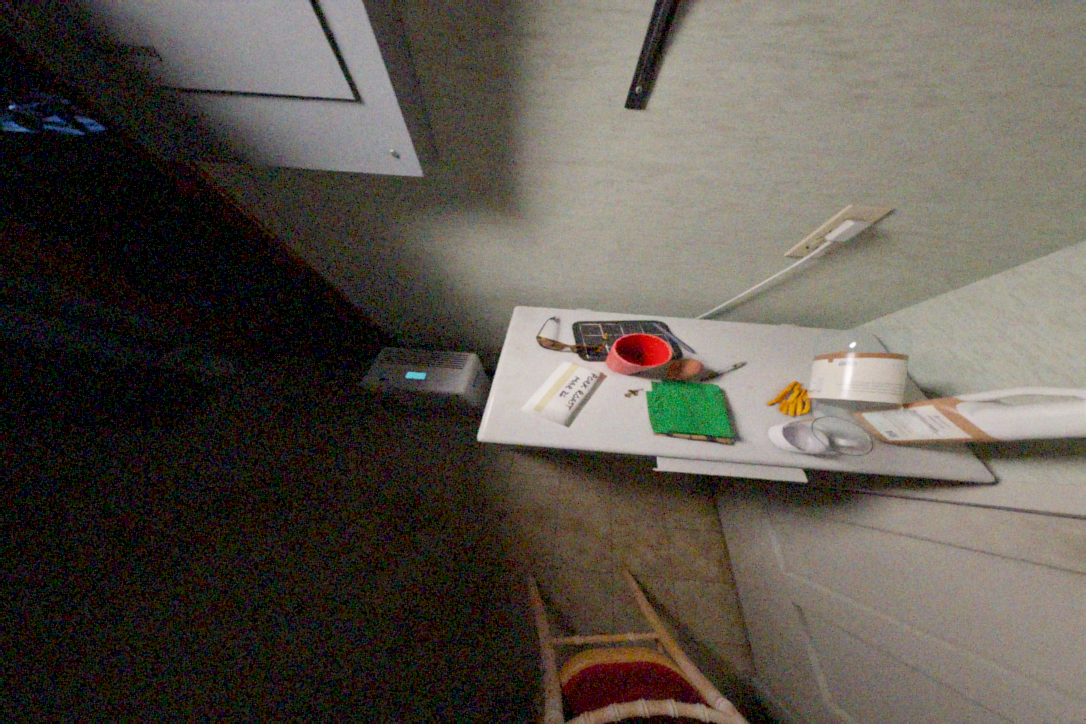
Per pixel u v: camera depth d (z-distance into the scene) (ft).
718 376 1.795
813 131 1.050
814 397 1.542
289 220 1.693
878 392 1.343
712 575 3.185
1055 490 1.341
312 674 2.602
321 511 3.427
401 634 2.790
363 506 3.478
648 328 2.033
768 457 1.473
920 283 1.798
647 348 1.690
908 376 1.982
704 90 0.961
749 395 1.713
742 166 1.191
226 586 2.962
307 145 1.041
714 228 1.510
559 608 2.958
